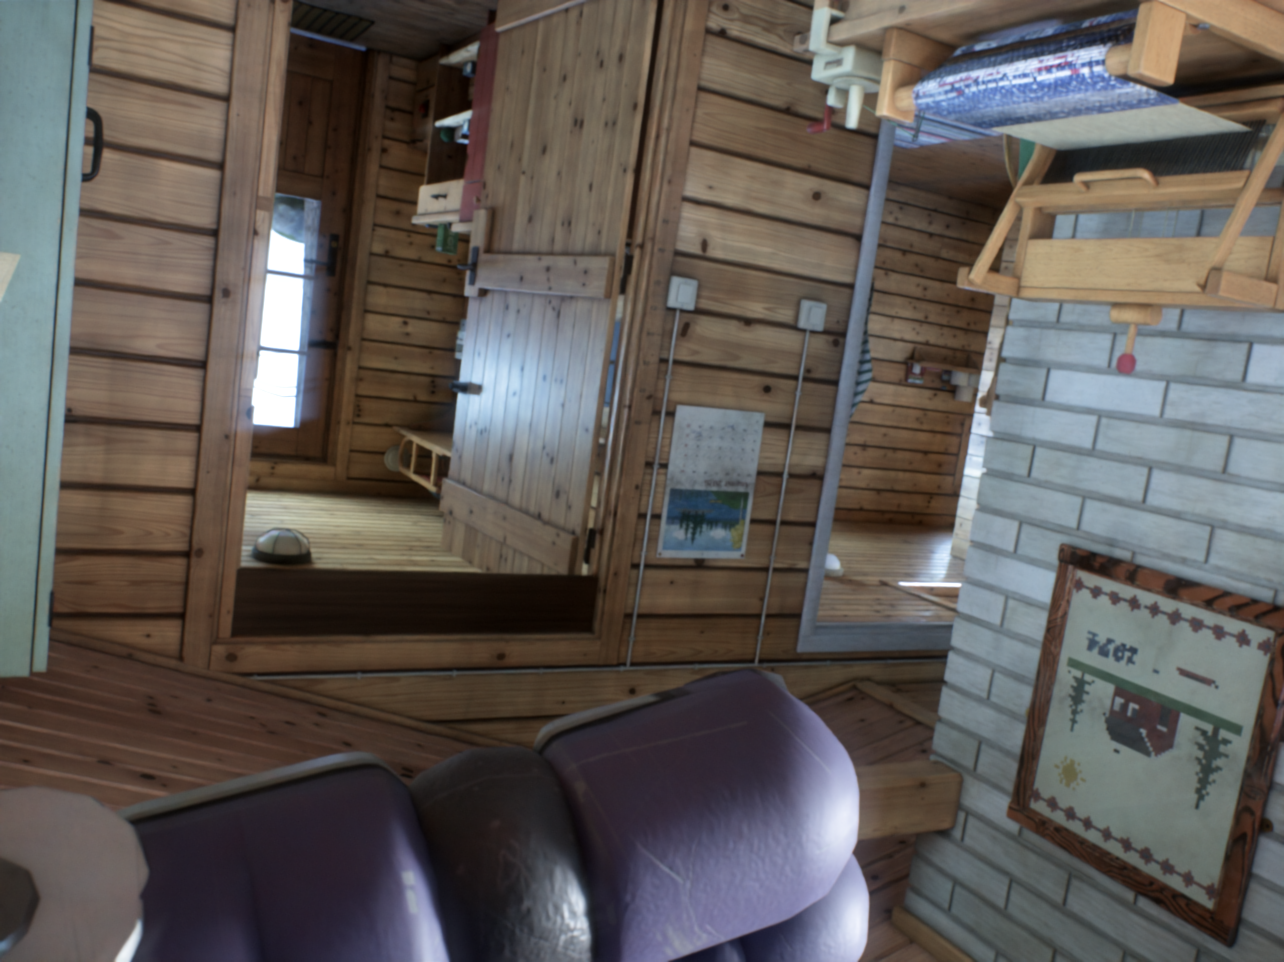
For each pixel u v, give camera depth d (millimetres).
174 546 2448
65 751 1837
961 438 7604
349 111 5355
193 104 2310
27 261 1449
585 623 3016
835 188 3120
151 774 1883
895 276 7084
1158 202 1660
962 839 2264
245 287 2421
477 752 61
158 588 2448
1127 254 1685
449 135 5014
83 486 2355
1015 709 2159
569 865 56
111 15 2211
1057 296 1795
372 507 5372
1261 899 1722
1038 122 1631
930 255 7206
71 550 2366
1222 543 1810
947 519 7686
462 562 4448
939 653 3648
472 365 3681
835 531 6739
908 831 2214
